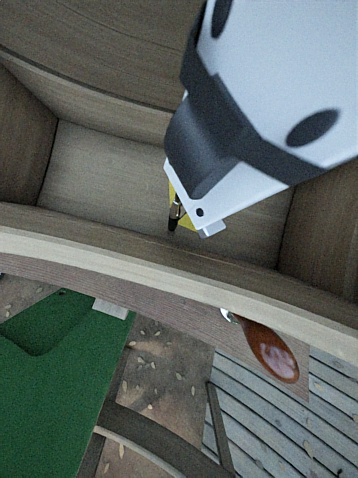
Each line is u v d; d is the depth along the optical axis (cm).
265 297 7.4
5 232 8.0
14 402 39.6
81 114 21.0
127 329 69.0
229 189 5.1
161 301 24.9
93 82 15.5
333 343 7.0
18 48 15.8
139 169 23.3
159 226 22.5
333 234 16.1
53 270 26.1
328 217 16.9
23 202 21.8
